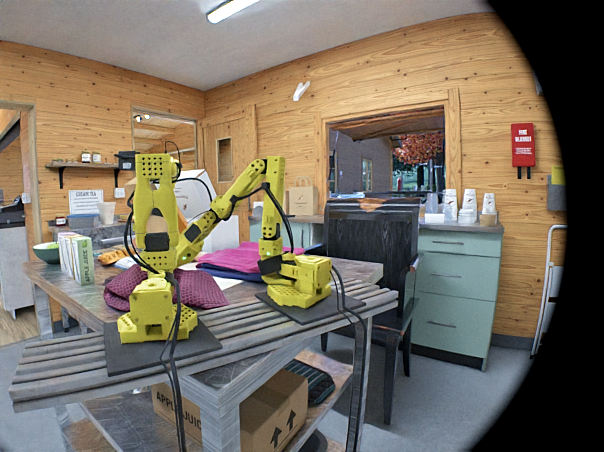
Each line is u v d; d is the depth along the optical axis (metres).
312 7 1.798
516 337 1.653
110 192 2.625
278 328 0.405
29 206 2.424
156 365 0.318
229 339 0.378
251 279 0.711
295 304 0.464
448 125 1.875
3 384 1.547
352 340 2.075
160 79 2.973
